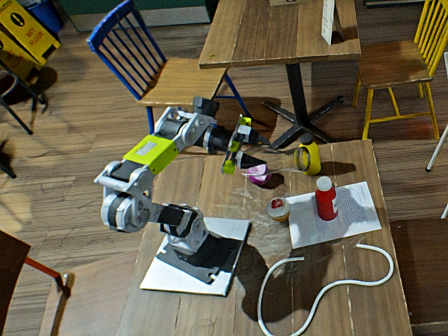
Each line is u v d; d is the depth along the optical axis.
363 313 1.011
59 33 3.442
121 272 1.428
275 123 2.611
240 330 0.989
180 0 3.328
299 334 0.979
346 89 2.836
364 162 1.356
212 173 1.337
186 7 3.374
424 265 1.422
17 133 2.598
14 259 1.260
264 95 2.810
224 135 1.007
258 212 1.226
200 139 0.994
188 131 0.915
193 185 1.304
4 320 1.161
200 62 1.778
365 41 3.254
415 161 2.361
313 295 1.045
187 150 2.462
